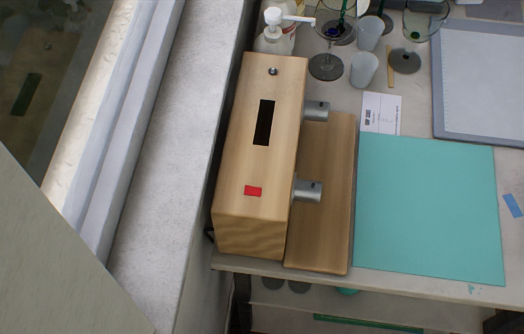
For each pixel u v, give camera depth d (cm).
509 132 95.9
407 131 97.1
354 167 93.3
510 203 89.6
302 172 90.9
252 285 113.9
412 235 86.5
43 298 30.0
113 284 42.5
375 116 98.7
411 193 90.4
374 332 137.9
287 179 72.8
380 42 108.3
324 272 82.8
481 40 107.4
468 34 108.2
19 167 25.6
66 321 33.8
